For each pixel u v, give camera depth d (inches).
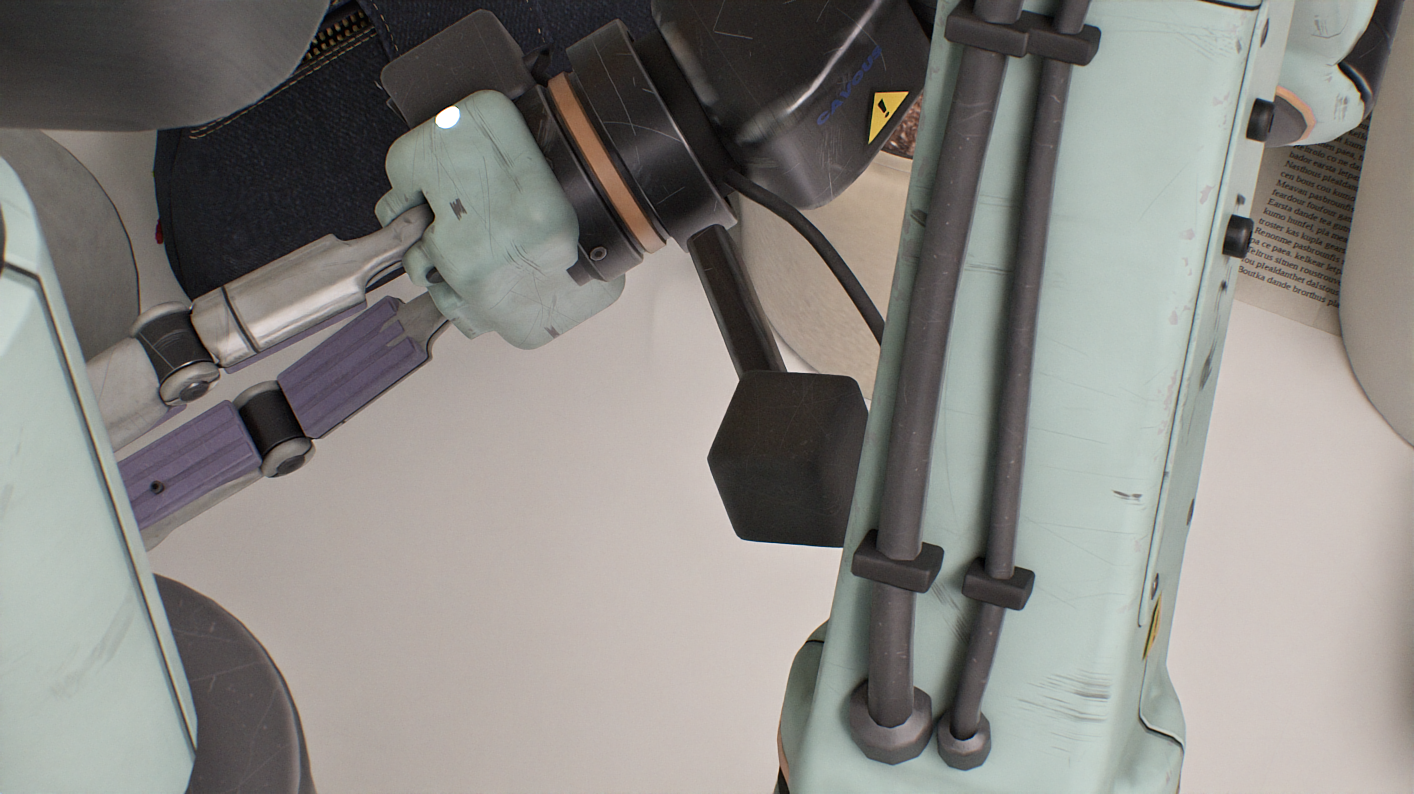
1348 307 43.43
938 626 23.55
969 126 22.05
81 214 43.38
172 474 31.96
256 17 13.64
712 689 42.16
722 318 29.68
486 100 30.22
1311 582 42.58
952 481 23.20
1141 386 22.65
